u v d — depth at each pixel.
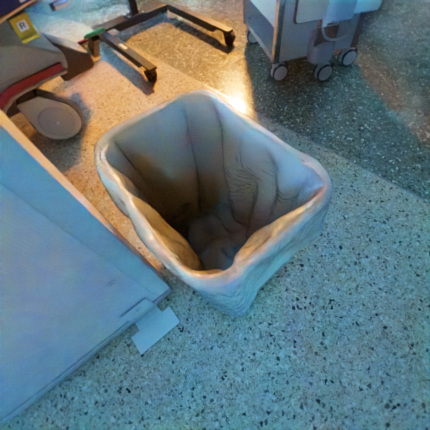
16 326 0.373
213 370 0.592
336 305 0.643
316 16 0.861
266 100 1.089
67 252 0.342
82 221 0.321
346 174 0.853
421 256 0.689
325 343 0.601
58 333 0.462
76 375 0.607
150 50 1.397
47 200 0.270
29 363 0.464
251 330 0.629
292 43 1.022
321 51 1.006
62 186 0.271
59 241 0.321
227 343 0.619
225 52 1.321
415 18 1.387
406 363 0.565
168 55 1.352
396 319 0.614
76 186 0.923
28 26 0.694
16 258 0.294
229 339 0.623
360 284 0.665
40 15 1.863
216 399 0.562
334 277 0.680
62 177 0.303
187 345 0.624
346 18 0.874
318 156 0.904
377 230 0.739
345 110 1.017
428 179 0.816
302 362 0.585
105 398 0.578
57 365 0.543
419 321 0.607
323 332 0.614
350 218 0.767
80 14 1.773
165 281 0.654
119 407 0.567
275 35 0.976
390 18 1.395
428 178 0.818
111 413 0.562
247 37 1.312
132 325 0.658
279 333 0.621
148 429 0.542
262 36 1.151
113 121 1.100
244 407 0.550
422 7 1.467
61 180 0.282
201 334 0.634
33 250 0.303
